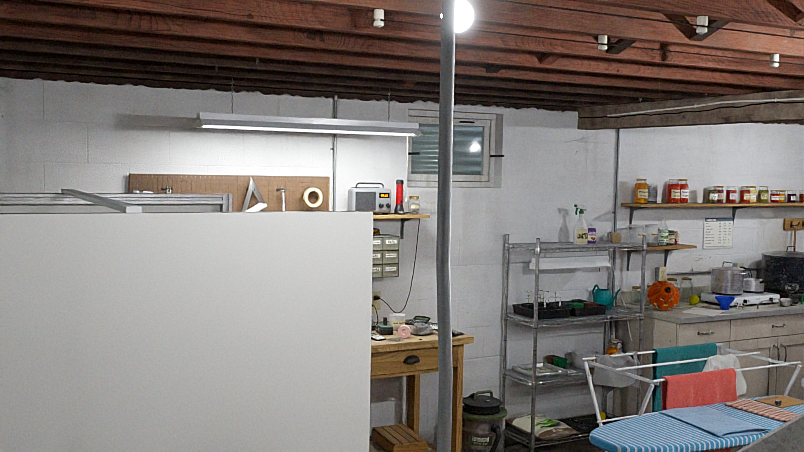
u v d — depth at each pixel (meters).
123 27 2.824
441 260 1.103
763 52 3.100
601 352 6.128
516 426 5.618
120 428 2.079
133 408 2.089
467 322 5.570
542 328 5.863
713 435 3.183
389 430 5.069
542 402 5.906
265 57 3.483
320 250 2.283
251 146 4.806
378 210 5.056
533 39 3.105
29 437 1.988
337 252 2.306
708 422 3.323
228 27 2.987
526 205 5.729
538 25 2.616
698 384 3.602
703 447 3.095
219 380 2.182
